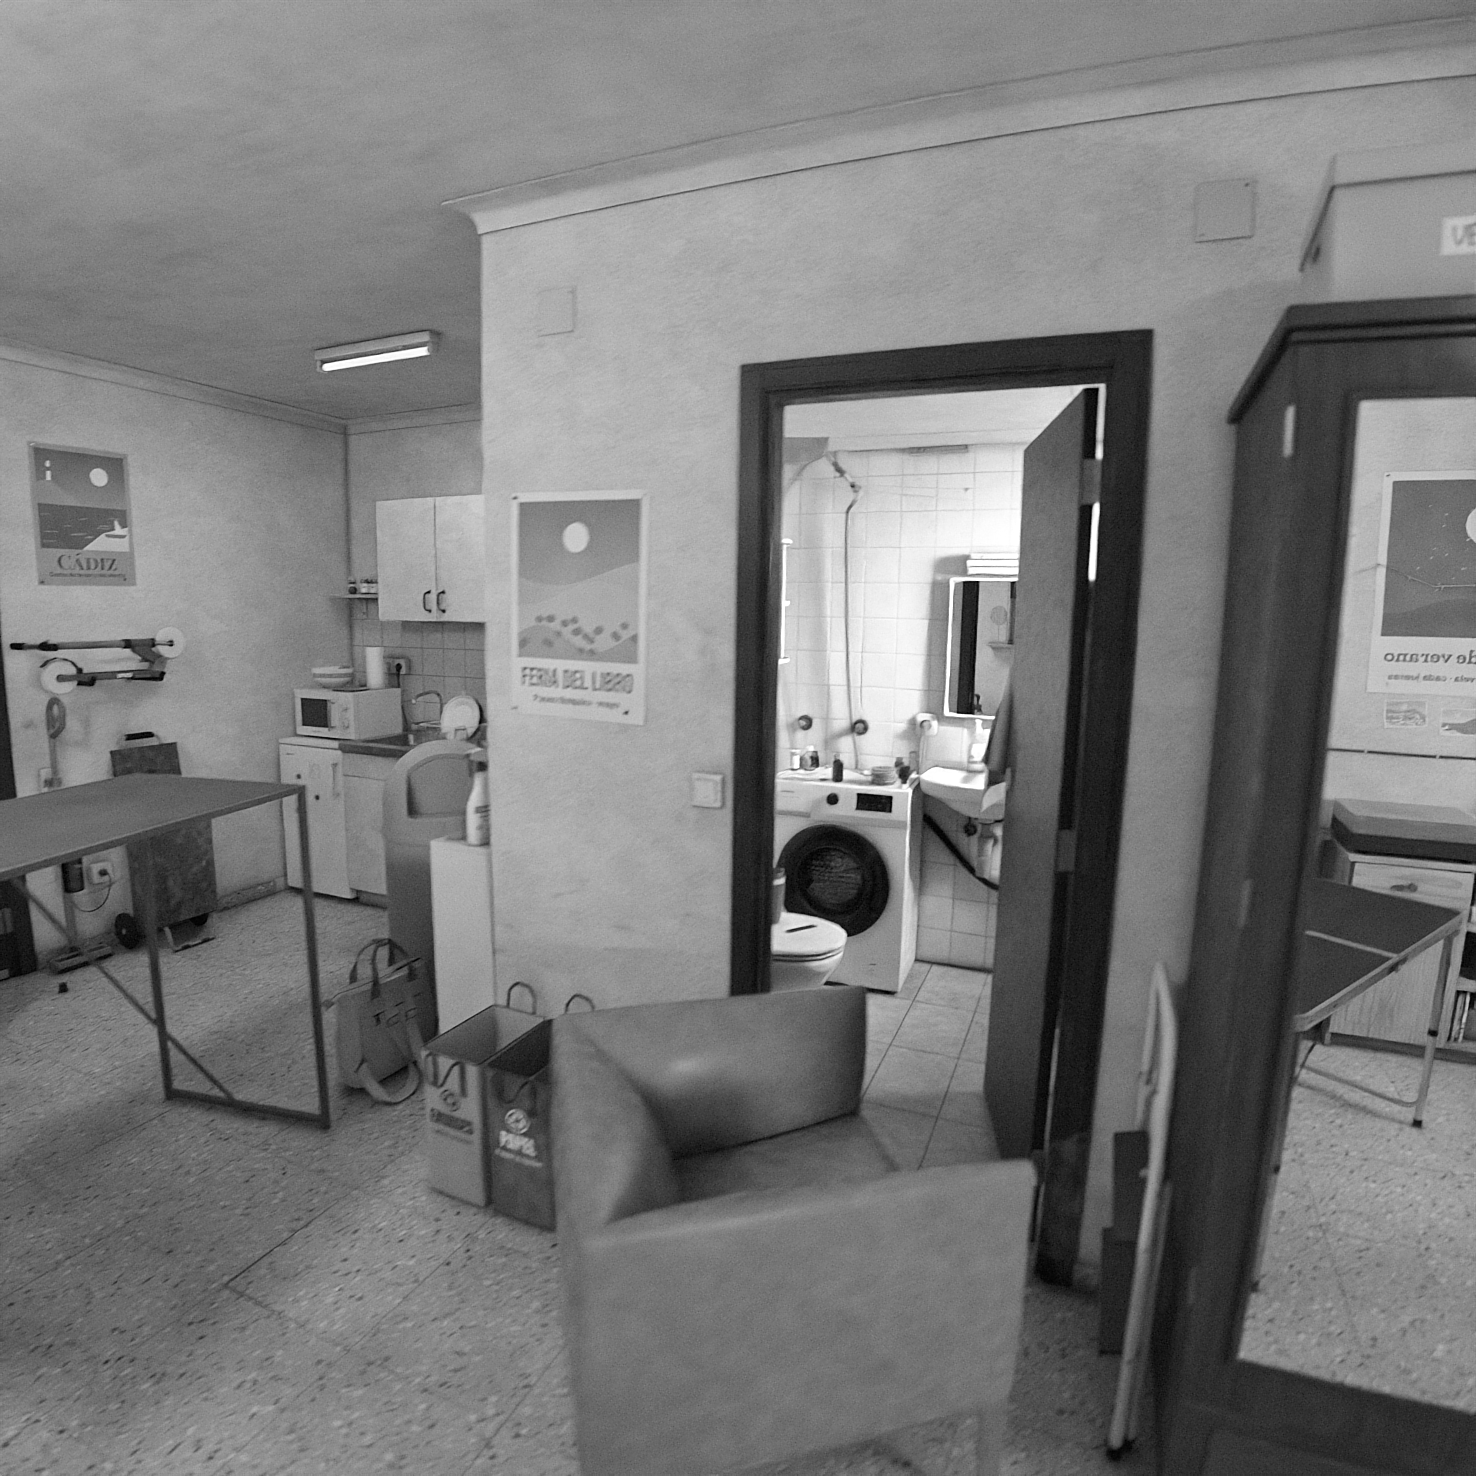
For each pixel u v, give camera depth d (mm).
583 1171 1237
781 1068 1743
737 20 1461
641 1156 1354
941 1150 2467
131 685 3802
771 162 1883
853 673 3821
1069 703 1885
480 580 4173
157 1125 2461
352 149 1892
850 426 3213
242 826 4386
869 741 3831
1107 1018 1839
